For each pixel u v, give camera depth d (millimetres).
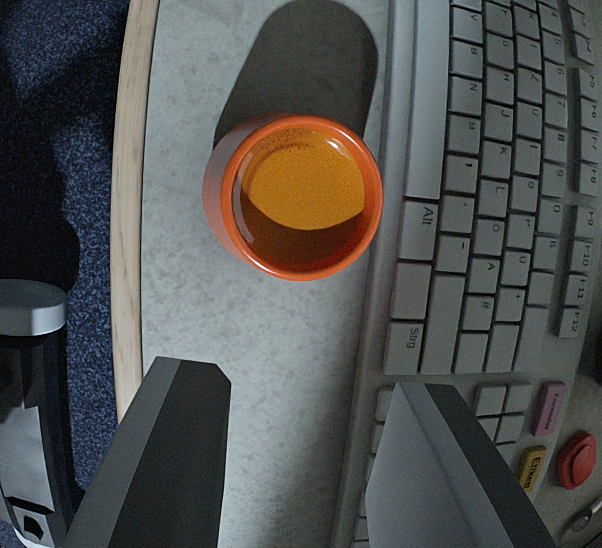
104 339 965
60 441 889
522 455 287
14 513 771
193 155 230
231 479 266
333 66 236
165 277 238
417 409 54
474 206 248
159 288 238
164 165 228
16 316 733
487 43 229
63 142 877
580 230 256
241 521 273
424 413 53
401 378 261
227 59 225
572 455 313
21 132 851
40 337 800
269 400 261
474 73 231
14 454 773
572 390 312
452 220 243
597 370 310
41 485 795
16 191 871
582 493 349
